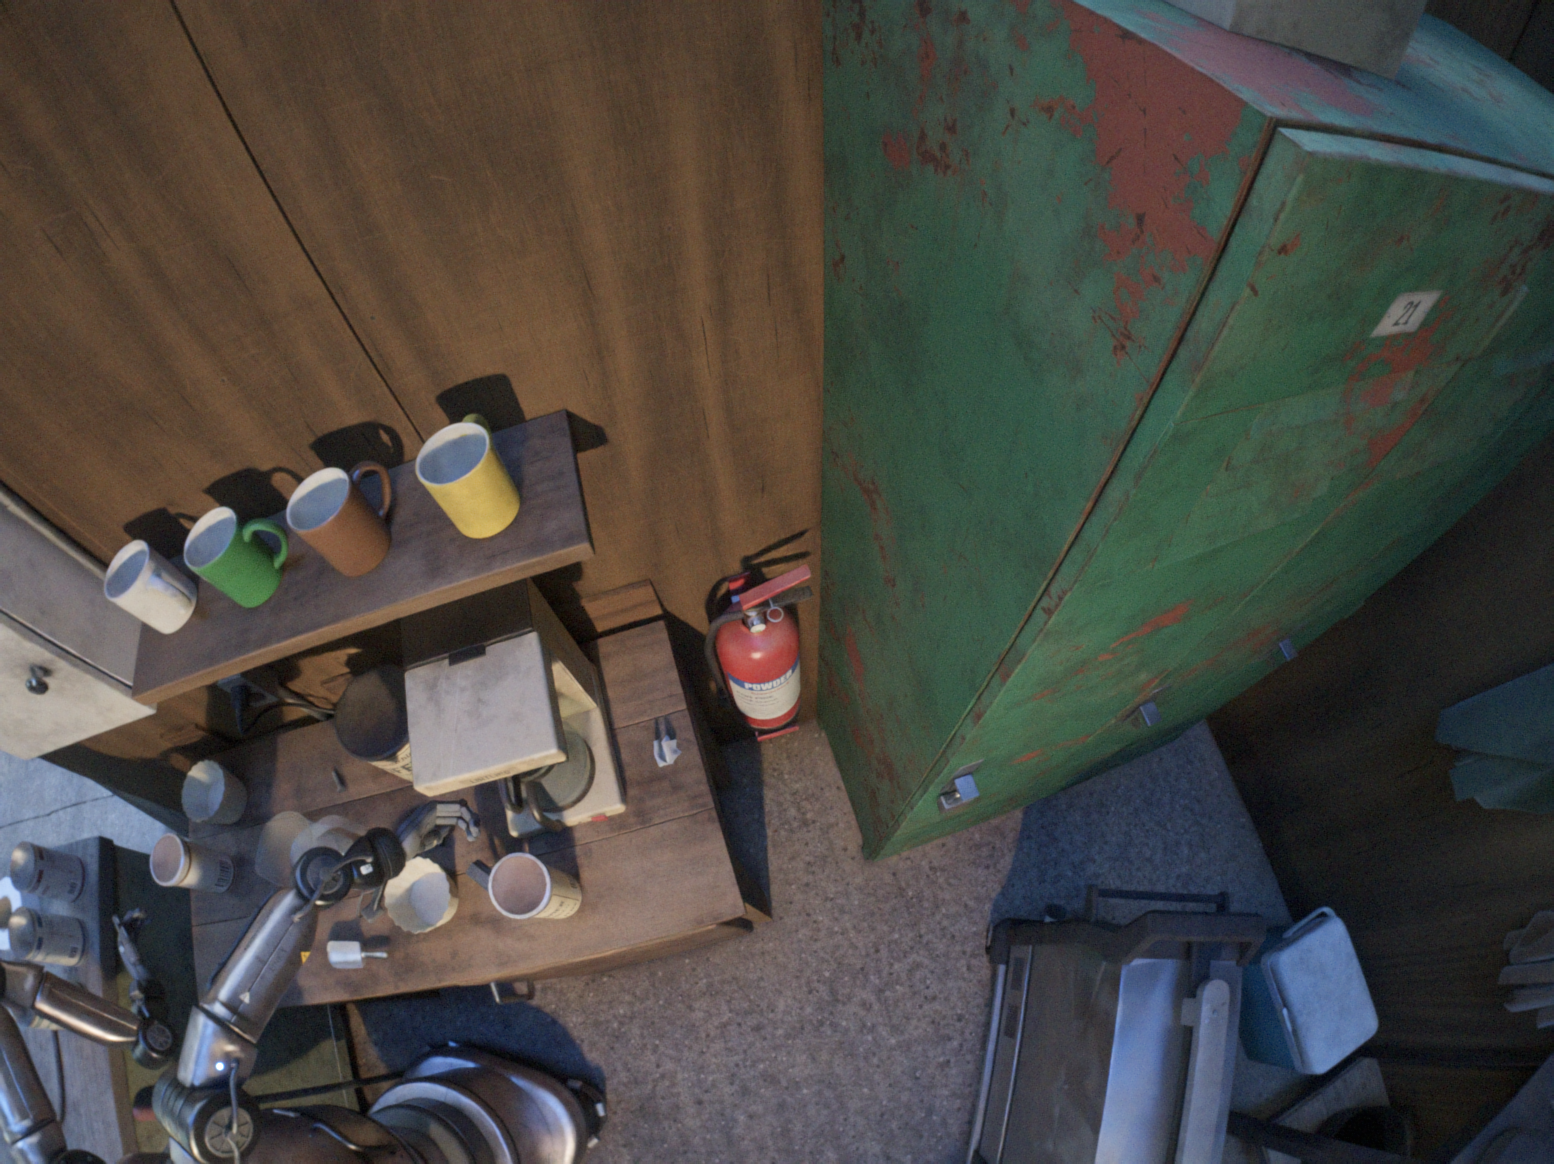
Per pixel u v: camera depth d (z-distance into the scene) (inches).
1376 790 49.58
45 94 10.03
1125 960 38.58
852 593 41.22
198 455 24.02
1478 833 37.52
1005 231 13.60
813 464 39.07
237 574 24.02
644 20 16.49
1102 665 24.43
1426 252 7.92
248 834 40.57
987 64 11.40
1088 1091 36.70
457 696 30.79
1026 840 72.14
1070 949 45.90
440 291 22.70
